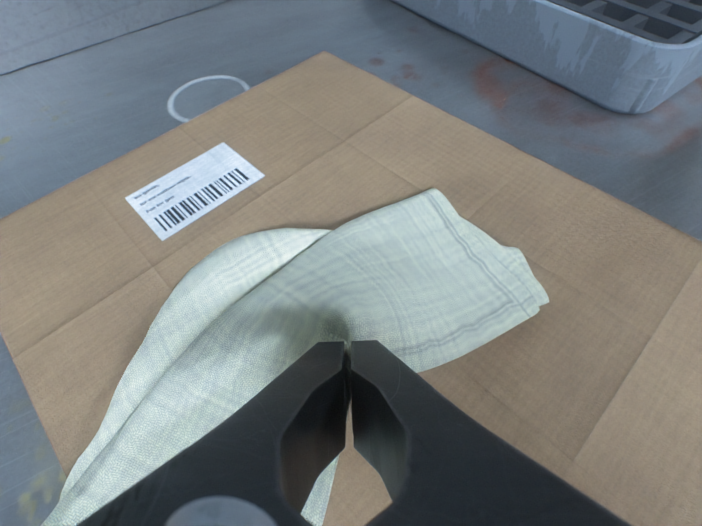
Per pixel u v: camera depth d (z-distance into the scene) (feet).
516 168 0.792
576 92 0.940
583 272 0.643
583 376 0.546
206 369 0.496
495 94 0.968
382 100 0.948
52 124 0.972
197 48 1.167
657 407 0.518
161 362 0.546
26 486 0.507
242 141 0.879
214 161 0.843
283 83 1.010
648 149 0.830
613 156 0.822
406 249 0.613
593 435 0.502
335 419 0.345
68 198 0.795
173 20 1.283
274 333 0.475
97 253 0.709
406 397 0.297
